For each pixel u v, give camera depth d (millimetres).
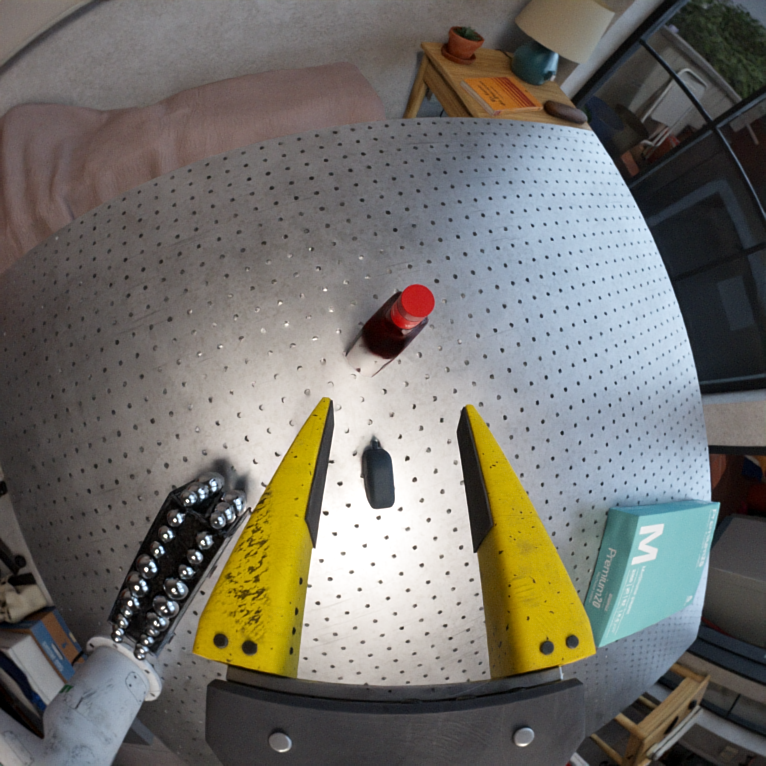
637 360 445
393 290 374
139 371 310
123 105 532
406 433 363
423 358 374
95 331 300
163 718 248
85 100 419
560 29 446
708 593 1210
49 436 273
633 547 346
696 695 542
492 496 119
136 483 298
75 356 291
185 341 324
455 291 389
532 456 391
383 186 385
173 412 315
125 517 290
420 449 364
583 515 401
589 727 384
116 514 287
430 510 360
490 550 108
